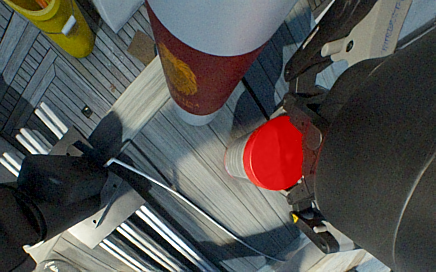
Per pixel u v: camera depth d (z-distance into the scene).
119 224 0.185
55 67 0.620
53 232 0.101
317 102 0.072
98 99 0.725
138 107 0.161
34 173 0.081
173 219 0.225
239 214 0.245
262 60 0.164
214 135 0.190
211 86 0.083
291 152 0.120
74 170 0.112
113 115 0.159
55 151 0.139
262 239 0.277
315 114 0.065
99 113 0.753
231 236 0.259
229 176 0.216
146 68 0.147
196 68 0.067
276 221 0.266
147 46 0.669
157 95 0.160
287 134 0.113
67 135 0.136
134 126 0.168
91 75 0.673
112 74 0.693
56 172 0.093
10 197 0.073
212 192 0.221
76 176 0.108
